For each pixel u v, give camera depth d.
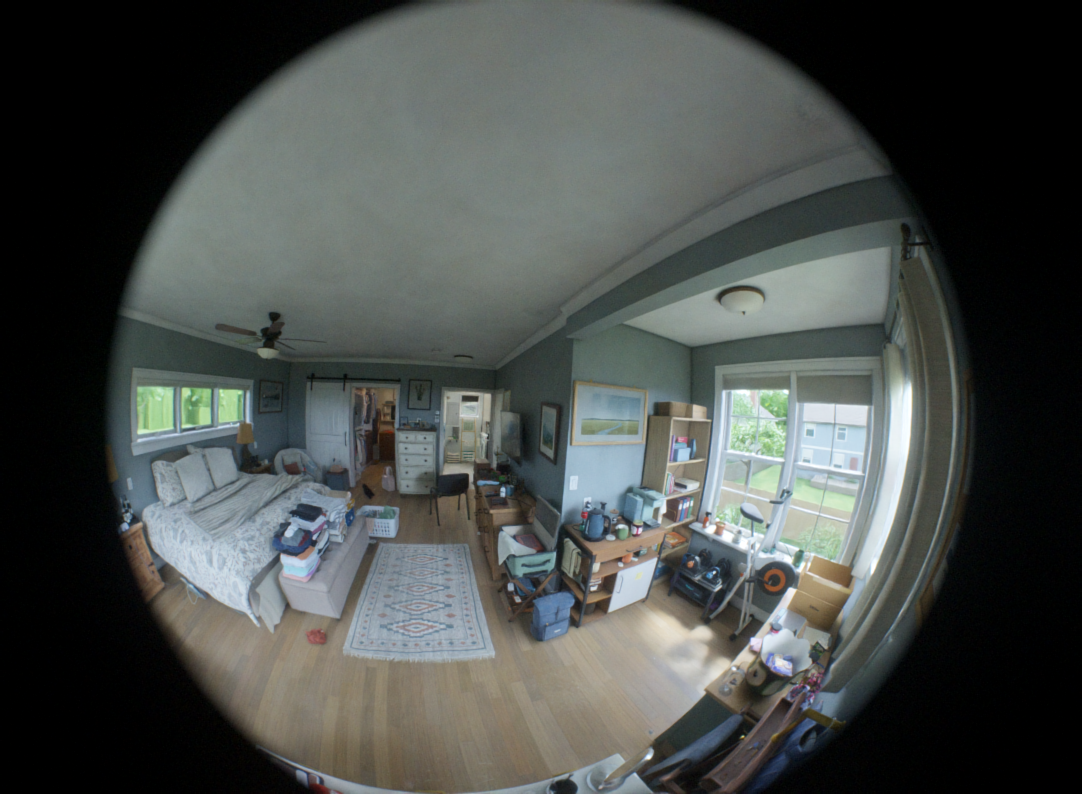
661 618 1.573
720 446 2.059
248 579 0.588
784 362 1.368
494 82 0.198
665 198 0.586
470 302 1.766
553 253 1.090
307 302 1.316
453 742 0.456
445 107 0.258
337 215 0.581
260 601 0.634
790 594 0.736
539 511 2.044
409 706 0.631
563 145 0.434
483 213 0.782
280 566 1.055
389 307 1.743
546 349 2.400
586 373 1.925
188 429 0.818
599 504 2.052
